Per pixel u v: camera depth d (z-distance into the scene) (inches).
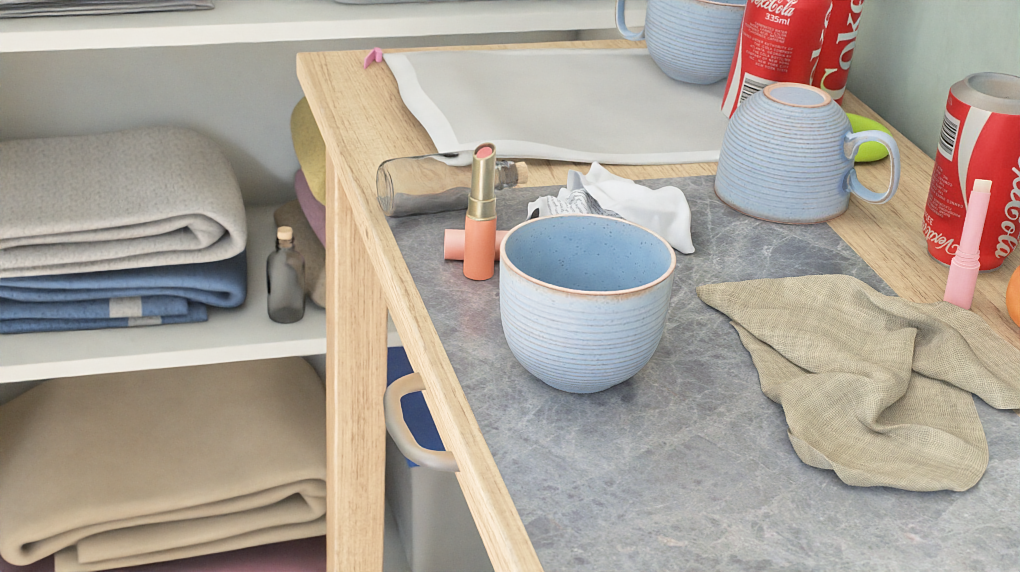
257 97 70.98
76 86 68.51
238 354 62.29
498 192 42.56
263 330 63.27
